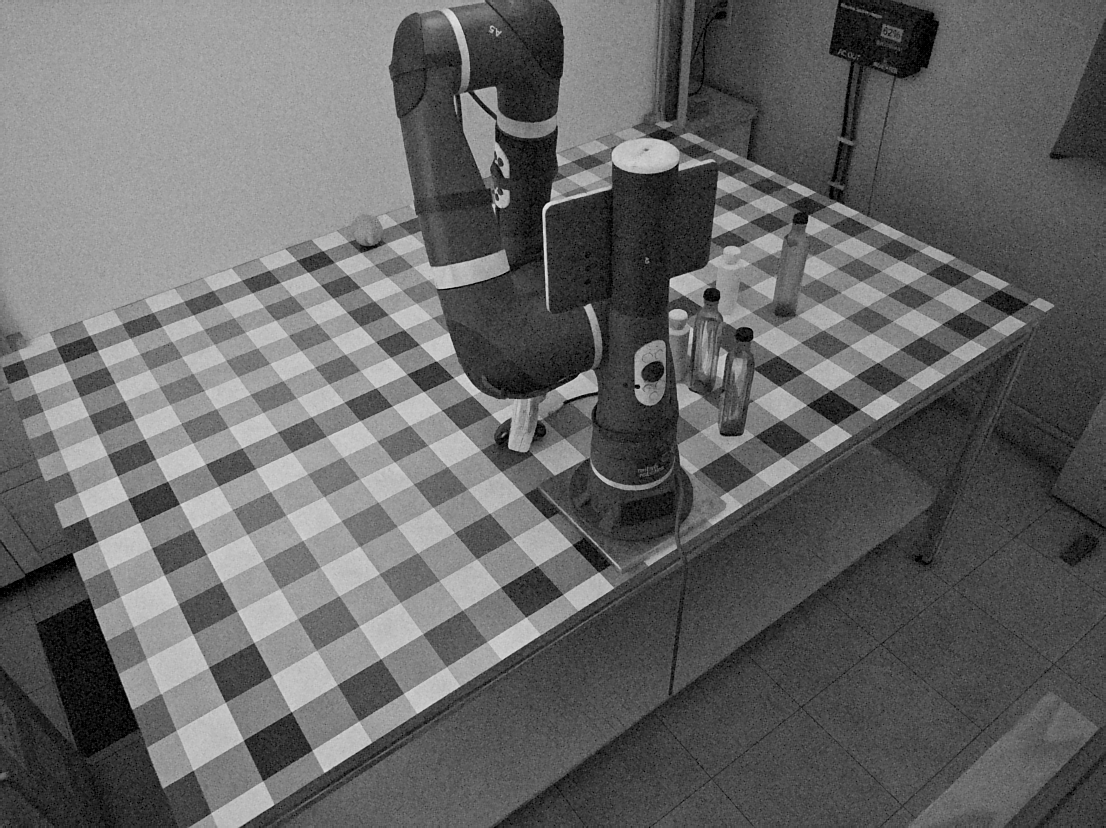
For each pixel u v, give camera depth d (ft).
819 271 6.349
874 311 5.950
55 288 5.958
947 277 6.235
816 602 7.608
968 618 7.429
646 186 3.276
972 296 6.046
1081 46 6.908
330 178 6.755
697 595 6.775
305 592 4.317
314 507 4.749
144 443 5.188
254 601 4.286
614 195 3.399
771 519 7.335
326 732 3.749
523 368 3.811
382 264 6.626
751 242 6.686
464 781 5.718
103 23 5.264
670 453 4.302
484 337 3.748
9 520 7.309
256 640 4.114
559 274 3.567
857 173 9.272
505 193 4.233
